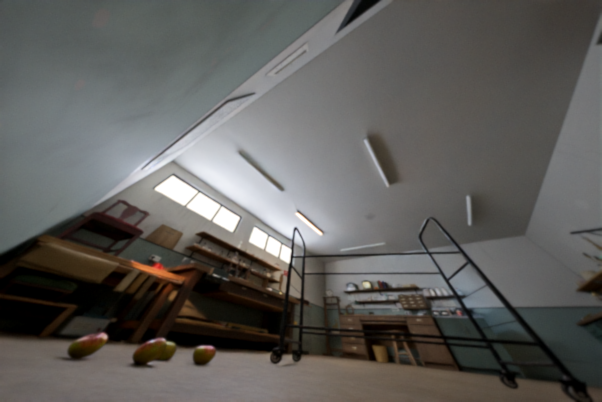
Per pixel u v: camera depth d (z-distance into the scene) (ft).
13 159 0.897
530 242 12.703
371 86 6.683
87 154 1.446
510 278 11.849
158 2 0.596
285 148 9.076
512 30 5.291
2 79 0.515
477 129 7.575
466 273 13.212
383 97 6.933
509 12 5.030
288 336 8.759
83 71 0.666
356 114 7.507
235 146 9.230
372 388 1.726
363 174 9.966
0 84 0.524
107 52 0.654
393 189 10.662
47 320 4.810
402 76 6.369
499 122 7.289
